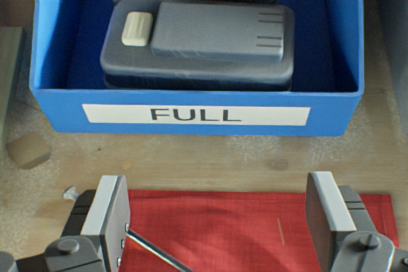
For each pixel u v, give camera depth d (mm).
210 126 375
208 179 369
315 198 163
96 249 143
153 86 361
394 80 404
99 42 436
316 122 365
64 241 137
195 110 354
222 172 372
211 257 337
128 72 349
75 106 355
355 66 347
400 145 381
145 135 390
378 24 446
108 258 148
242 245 341
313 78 411
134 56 352
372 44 434
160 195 362
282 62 346
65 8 407
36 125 397
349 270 125
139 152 382
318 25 442
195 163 377
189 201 359
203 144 385
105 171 375
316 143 383
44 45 361
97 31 443
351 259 129
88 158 380
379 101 403
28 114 403
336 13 410
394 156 376
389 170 370
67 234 150
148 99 344
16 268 133
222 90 359
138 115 363
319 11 450
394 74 404
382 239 136
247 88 354
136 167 376
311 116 358
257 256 337
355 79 346
